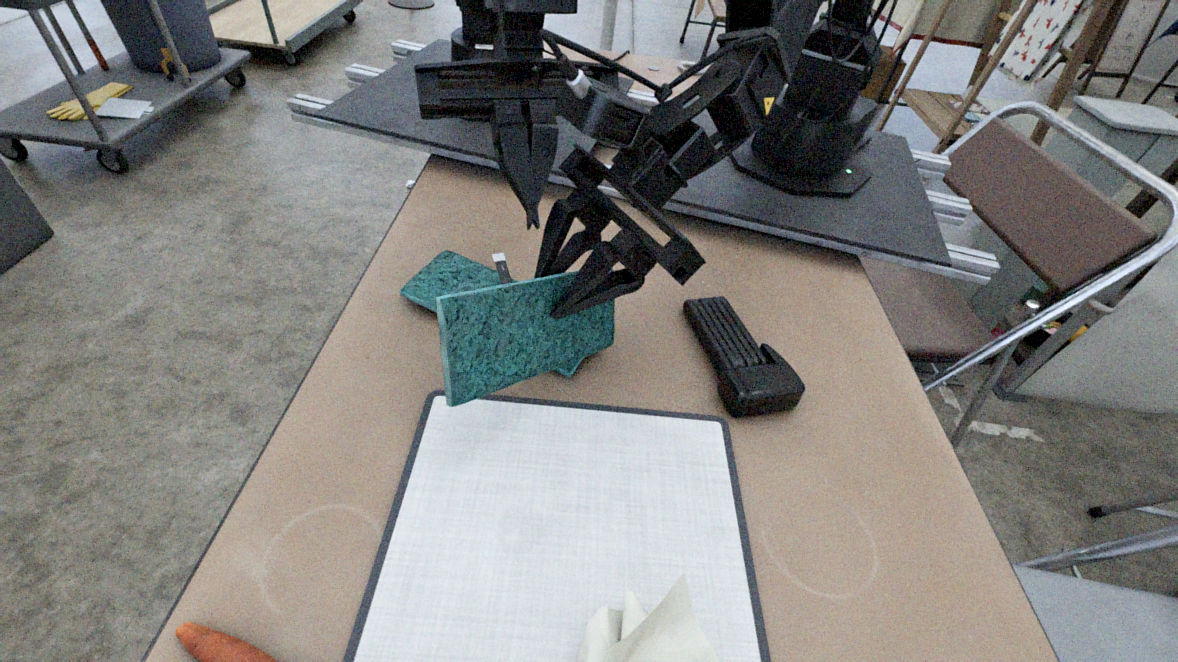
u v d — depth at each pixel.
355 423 0.441
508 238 0.643
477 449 0.433
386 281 0.566
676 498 0.421
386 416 0.449
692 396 0.500
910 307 1.056
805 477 0.450
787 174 0.739
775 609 0.372
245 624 0.332
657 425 0.468
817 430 0.487
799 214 0.683
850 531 0.420
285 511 0.384
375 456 0.422
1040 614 0.651
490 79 0.404
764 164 0.753
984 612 0.386
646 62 1.136
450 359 0.358
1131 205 1.358
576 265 0.620
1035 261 0.892
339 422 0.440
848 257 0.692
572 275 0.449
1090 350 1.397
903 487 0.454
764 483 0.442
